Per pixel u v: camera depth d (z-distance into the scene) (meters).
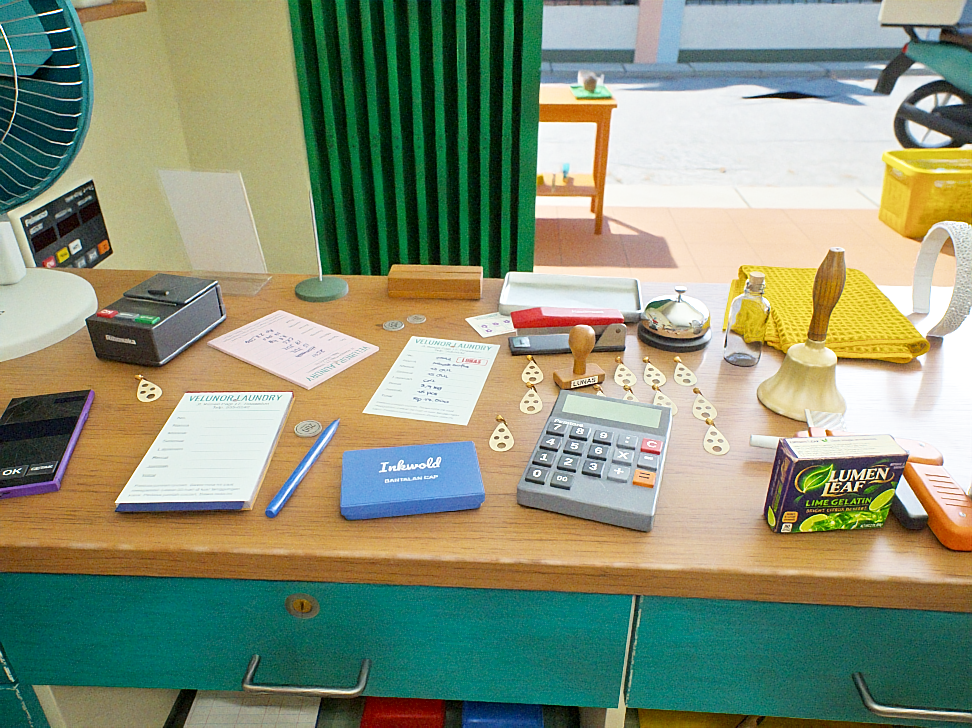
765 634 0.600
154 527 0.586
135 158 1.782
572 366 0.805
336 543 0.569
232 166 2.061
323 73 1.955
